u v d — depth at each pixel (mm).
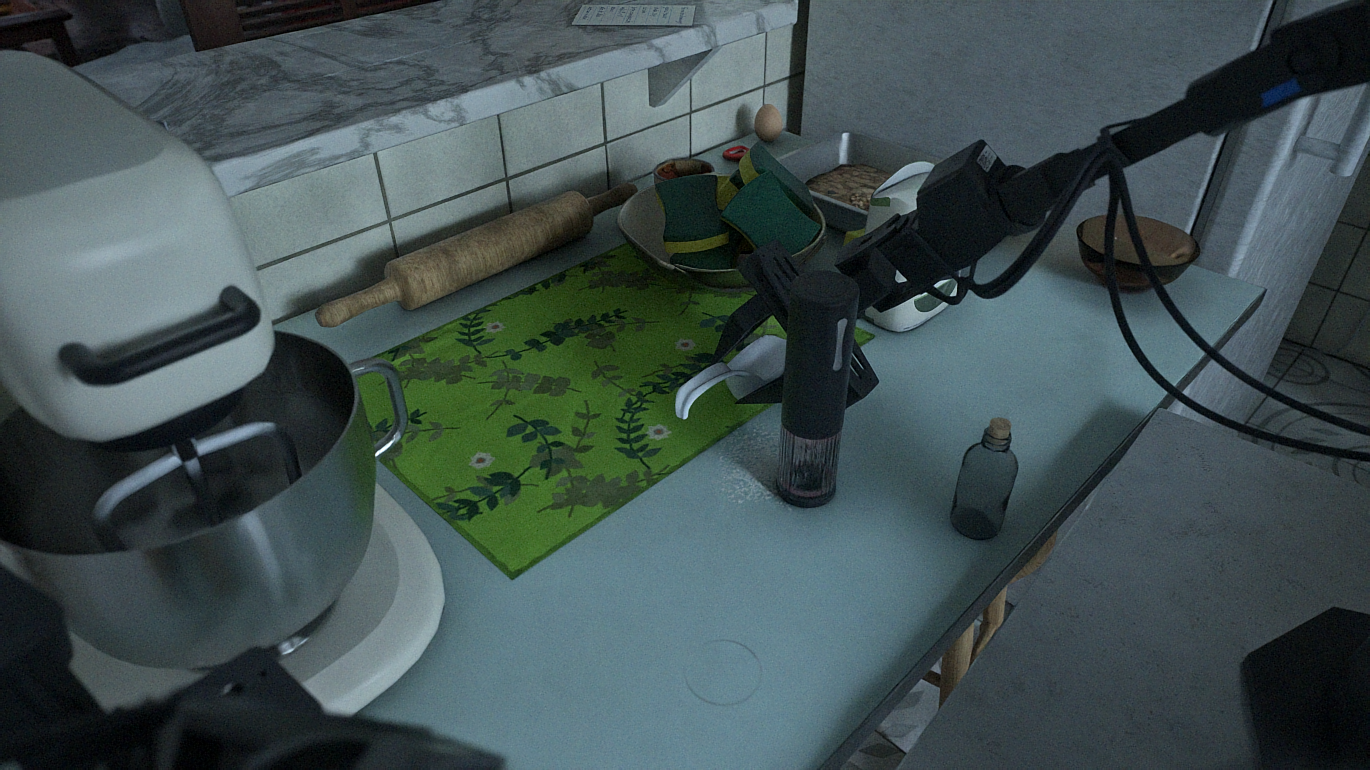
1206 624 595
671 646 611
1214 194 1049
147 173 401
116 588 437
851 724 562
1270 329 1481
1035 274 1018
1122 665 569
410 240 1046
